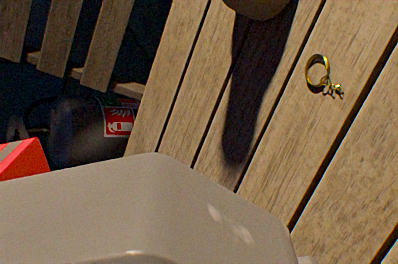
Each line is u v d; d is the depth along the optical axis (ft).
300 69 1.436
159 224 0.186
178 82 2.018
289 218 1.460
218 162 1.772
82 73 3.656
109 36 3.442
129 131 4.917
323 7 1.398
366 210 1.234
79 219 0.195
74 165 4.853
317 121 1.376
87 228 0.189
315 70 1.387
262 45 1.587
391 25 1.186
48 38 3.475
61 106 4.764
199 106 1.882
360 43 1.260
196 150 1.898
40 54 3.544
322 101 1.362
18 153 0.411
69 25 3.416
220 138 1.766
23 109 11.241
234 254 0.198
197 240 0.191
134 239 0.177
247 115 1.641
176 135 2.019
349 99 1.285
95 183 0.219
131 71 8.418
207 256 0.186
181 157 1.982
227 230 0.211
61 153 4.726
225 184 1.734
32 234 0.193
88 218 0.195
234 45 1.708
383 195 1.194
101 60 3.540
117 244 0.176
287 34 1.492
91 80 3.628
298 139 1.435
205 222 0.206
